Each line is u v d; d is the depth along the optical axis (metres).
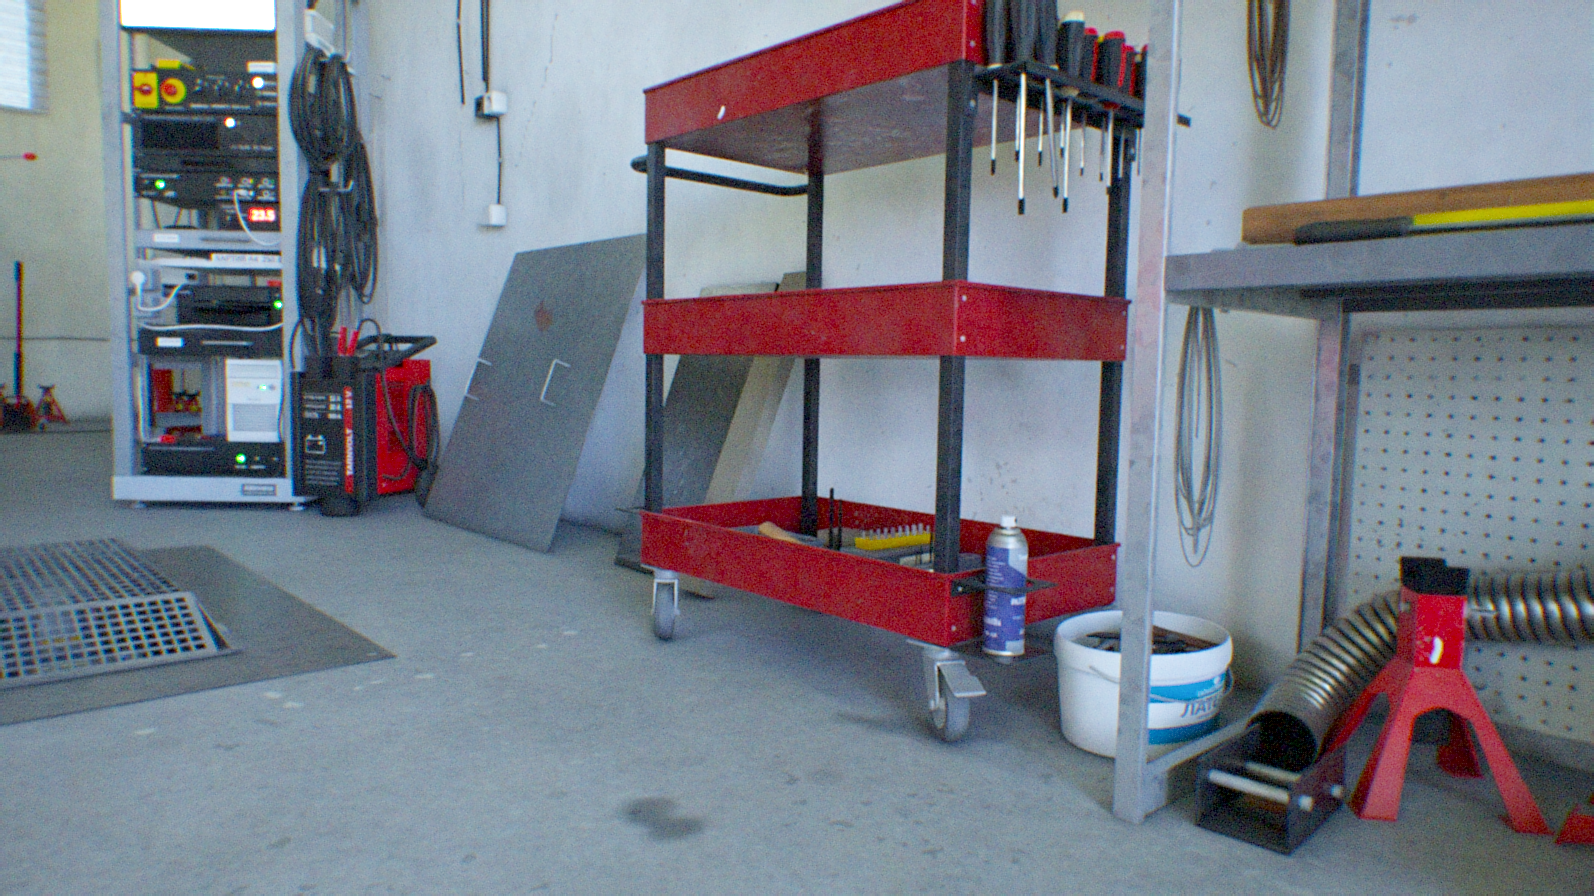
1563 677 1.253
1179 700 1.284
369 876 0.980
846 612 1.473
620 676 1.623
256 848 1.031
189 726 1.368
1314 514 1.437
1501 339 1.356
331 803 1.139
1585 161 1.282
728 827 1.099
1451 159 1.391
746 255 2.518
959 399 1.327
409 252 4.093
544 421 2.892
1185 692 1.299
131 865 0.992
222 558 2.491
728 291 2.549
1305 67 1.526
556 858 1.023
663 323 1.786
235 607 2.006
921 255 2.099
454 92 3.723
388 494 3.258
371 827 1.083
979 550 1.812
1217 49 1.624
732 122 1.633
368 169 3.645
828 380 2.319
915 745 1.349
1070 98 1.319
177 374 7.342
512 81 3.388
